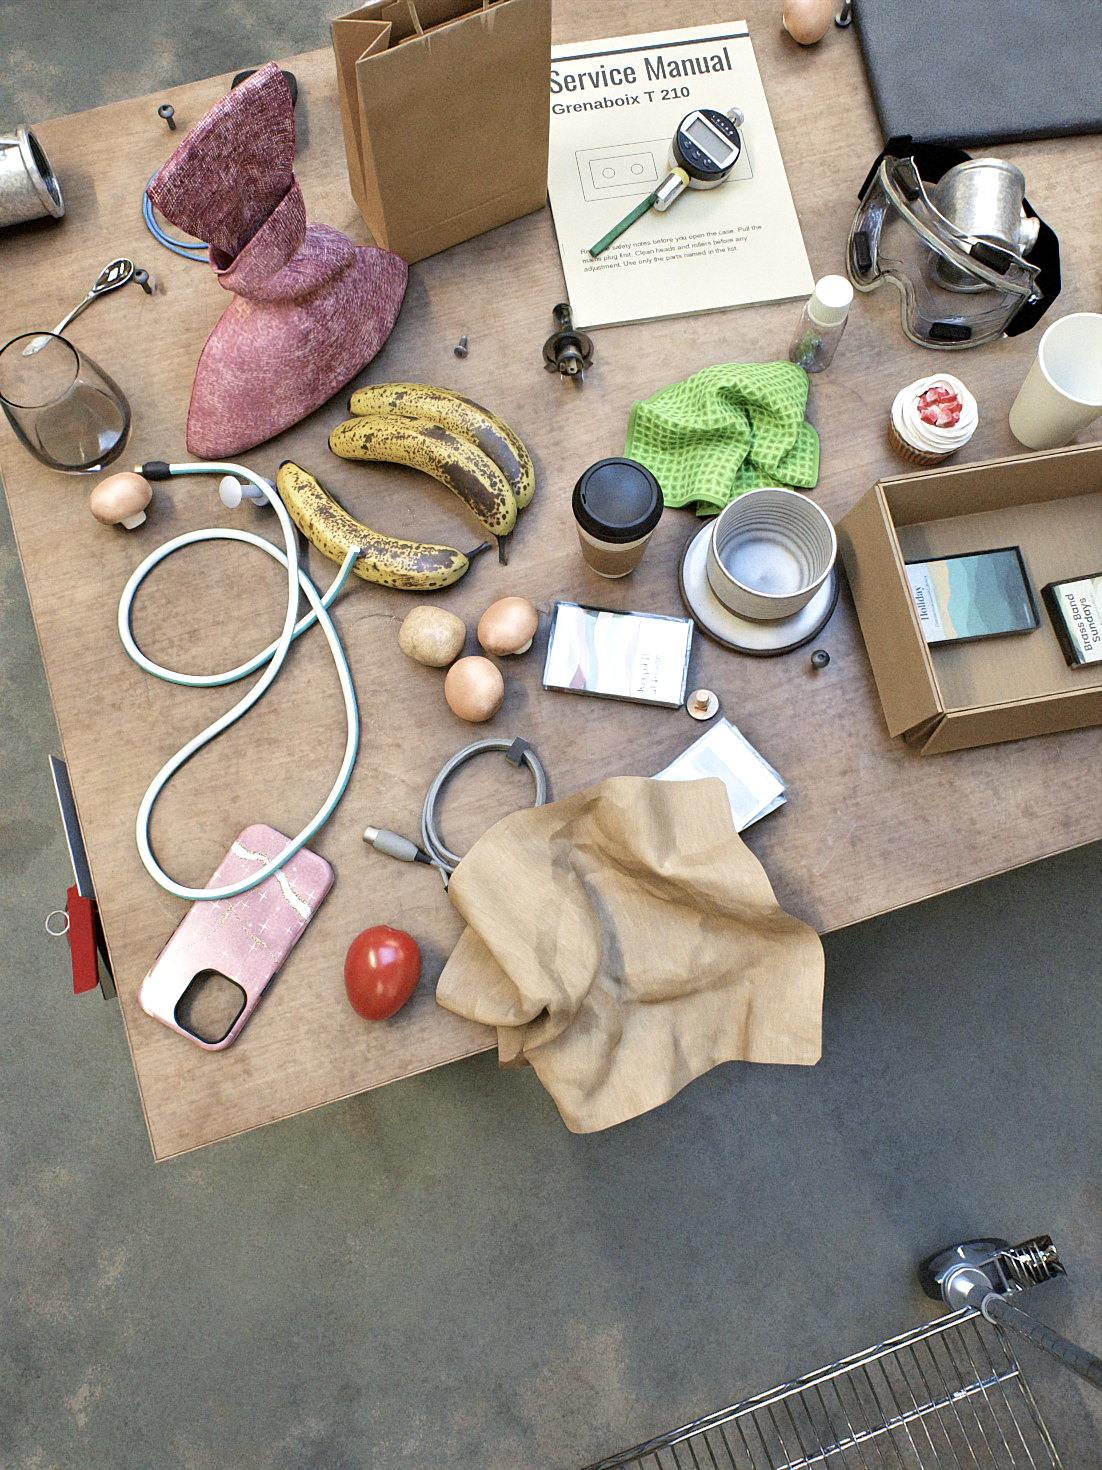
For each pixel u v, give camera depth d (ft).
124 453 3.040
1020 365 3.110
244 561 2.957
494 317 3.151
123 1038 5.169
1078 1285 4.895
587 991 2.486
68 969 5.251
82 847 2.971
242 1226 4.959
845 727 2.837
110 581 2.942
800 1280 4.901
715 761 2.705
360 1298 4.882
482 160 2.929
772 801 2.736
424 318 3.150
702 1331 4.848
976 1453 4.726
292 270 2.690
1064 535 2.965
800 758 2.816
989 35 3.327
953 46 3.317
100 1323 4.857
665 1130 5.063
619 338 3.133
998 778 2.802
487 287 3.176
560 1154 5.037
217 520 2.988
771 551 2.915
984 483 2.800
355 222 3.234
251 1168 5.022
